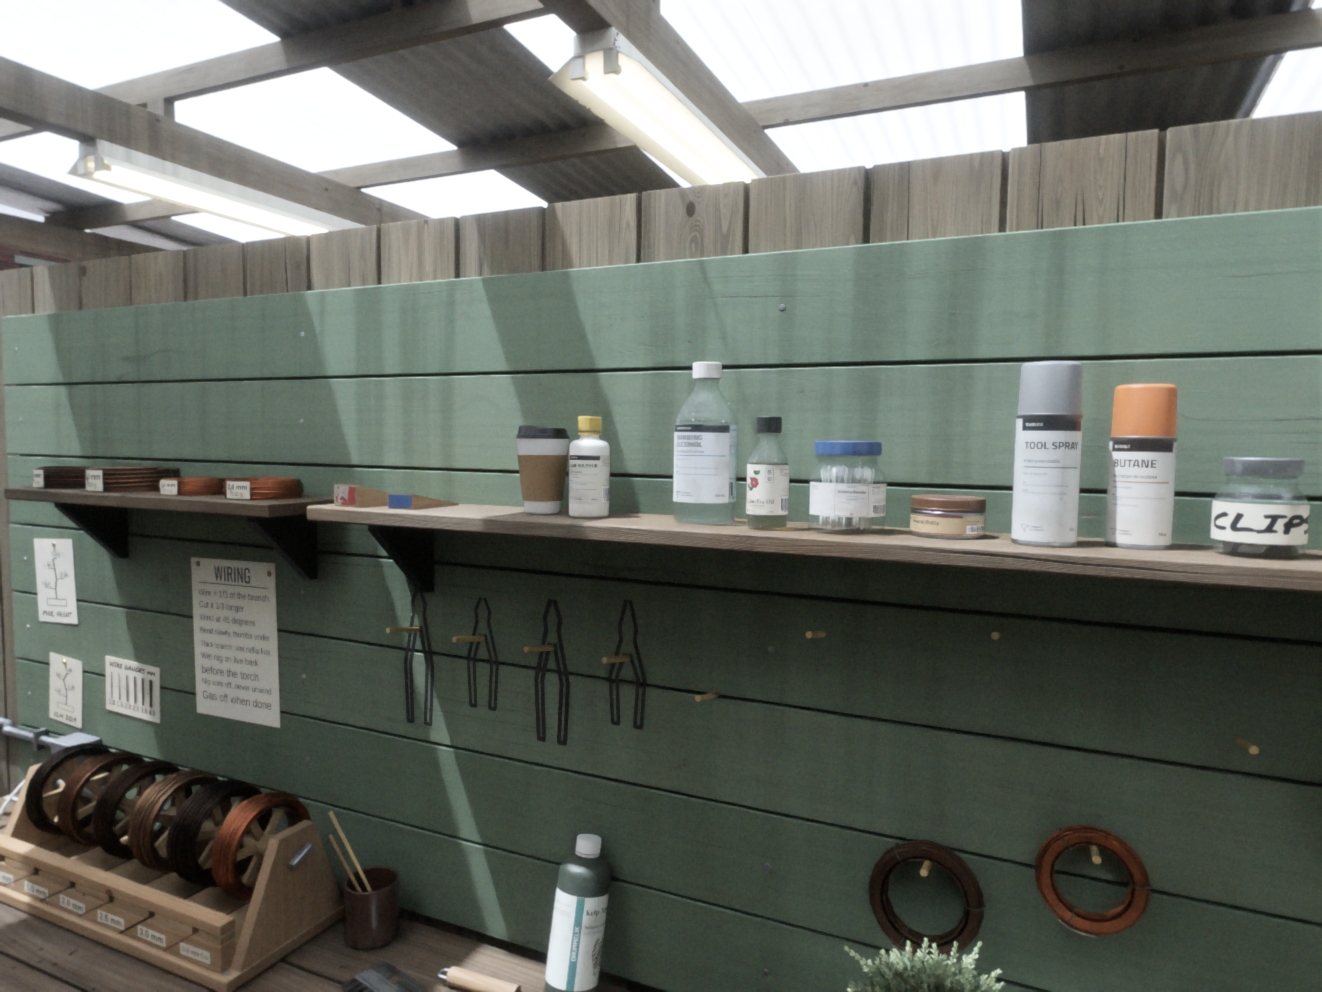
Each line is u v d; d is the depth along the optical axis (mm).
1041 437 760
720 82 2317
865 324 933
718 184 1020
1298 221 766
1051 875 862
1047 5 2117
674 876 1072
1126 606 841
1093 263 837
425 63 2535
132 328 1456
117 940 1160
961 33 2270
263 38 2428
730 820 1035
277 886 1139
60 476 1363
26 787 1362
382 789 1273
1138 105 2632
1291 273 770
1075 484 763
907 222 933
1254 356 806
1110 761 855
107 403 1496
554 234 1122
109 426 1497
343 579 1282
